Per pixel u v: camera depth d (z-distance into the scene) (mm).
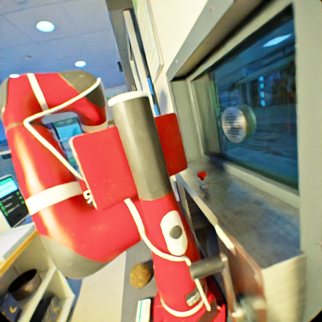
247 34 305
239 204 362
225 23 308
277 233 266
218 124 739
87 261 311
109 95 5500
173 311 381
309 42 151
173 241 346
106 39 2547
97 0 1764
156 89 1012
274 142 4416
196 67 546
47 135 369
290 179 356
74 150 285
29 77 374
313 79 157
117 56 3244
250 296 278
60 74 404
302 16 150
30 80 371
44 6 1666
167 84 699
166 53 604
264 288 224
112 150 317
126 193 342
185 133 721
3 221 1309
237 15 290
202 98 669
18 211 1453
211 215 371
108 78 4473
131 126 288
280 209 316
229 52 381
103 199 317
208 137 711
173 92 673
